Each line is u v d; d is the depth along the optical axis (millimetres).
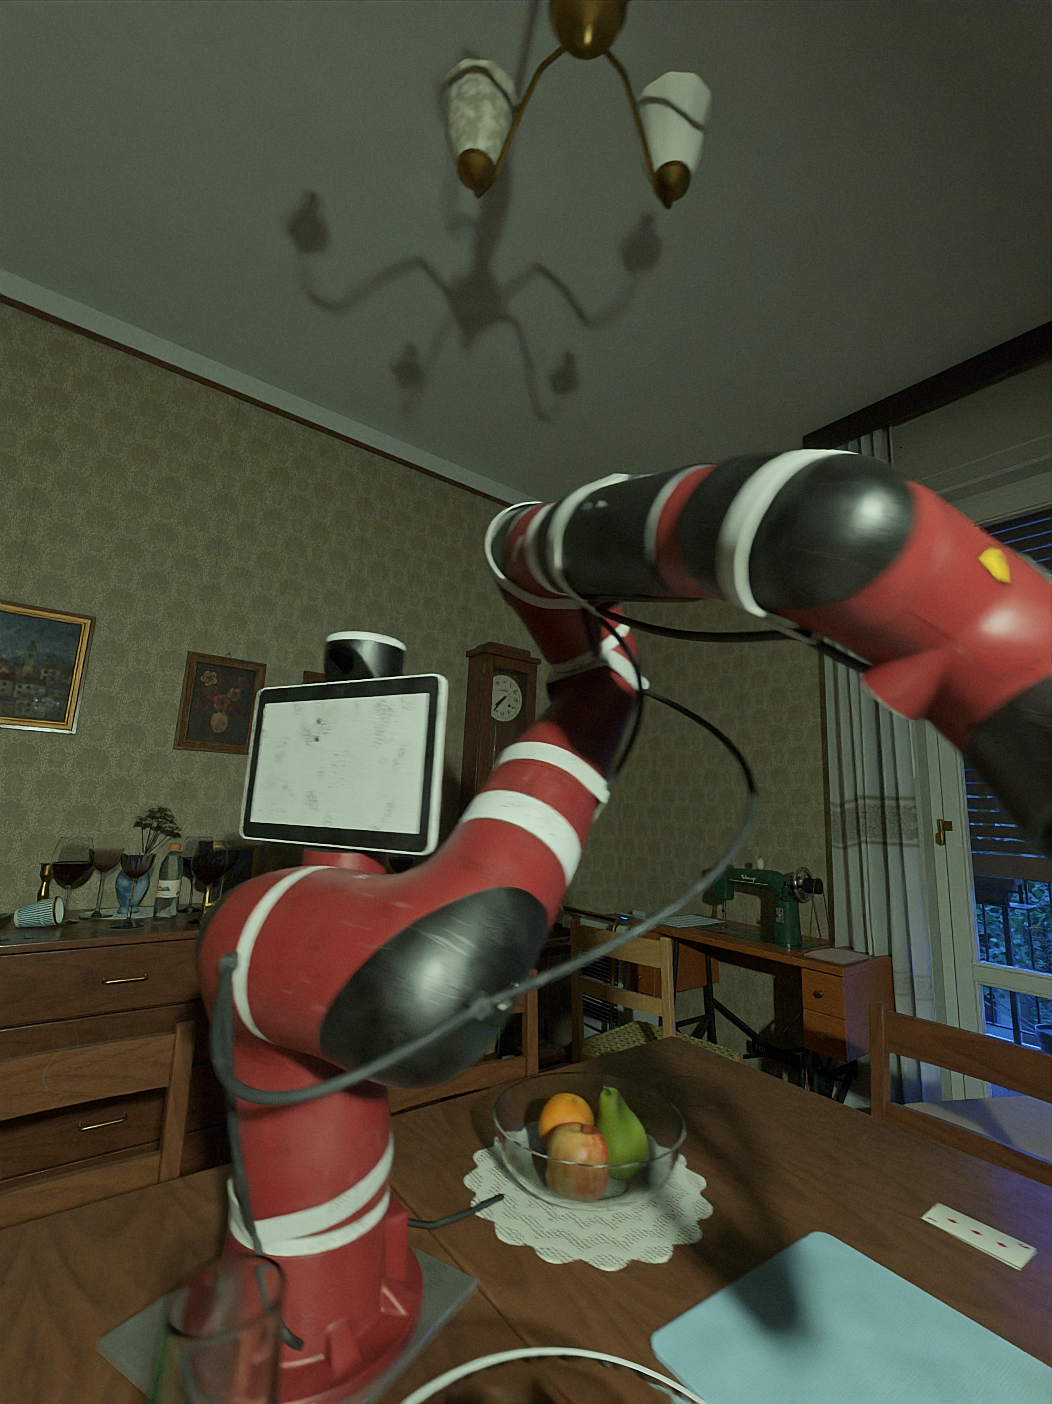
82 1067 902
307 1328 485
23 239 1849
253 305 2057
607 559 421
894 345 2109
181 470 2213
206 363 2309
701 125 978
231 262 1895
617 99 1418
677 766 3101
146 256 1887
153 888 2014
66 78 1426
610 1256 633
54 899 1623
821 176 1568
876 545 271
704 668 3058
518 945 433
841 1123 937
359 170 1602
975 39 1285
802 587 294
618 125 1471
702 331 2084
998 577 301
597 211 1683
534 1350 373
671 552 358
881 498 269
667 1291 593
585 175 1590
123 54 1375
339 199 1682
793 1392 490
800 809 2565
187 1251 618
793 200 1631
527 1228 670
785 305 1964
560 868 489
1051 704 274
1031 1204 756
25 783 1848
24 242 1859
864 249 1762
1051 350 1965
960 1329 559
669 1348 525
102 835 1948
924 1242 679
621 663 665
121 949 1566
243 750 2217
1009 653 295
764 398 2402
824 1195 755
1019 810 282
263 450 2402
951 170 1541
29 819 1844
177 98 1456
